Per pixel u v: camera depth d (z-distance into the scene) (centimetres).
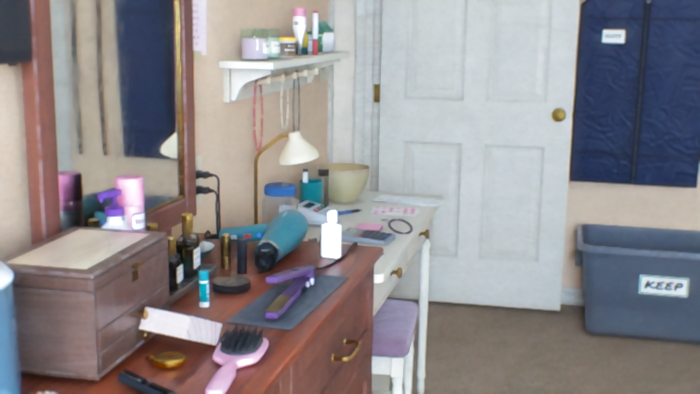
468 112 423.4
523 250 430.5
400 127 431.4
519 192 425.7
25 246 155.6
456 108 424.2
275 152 285.1
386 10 422.4
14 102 150.1
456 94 424.0
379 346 257.4
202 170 229.0
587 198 435.3
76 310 126.8
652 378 355.5
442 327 410.6
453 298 441.9
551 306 432.7
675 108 407.2
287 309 161.3
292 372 148.4
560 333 405.0
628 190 430.0
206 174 221.9
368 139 439.3
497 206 429.1
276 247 188.0
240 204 257.3
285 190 250.6
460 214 433.4
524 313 431.9
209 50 228.8
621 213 432.8
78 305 126.6
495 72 418.1
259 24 263.6
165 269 149.9
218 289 170.9
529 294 433.8
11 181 150.6
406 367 297.1
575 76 426.1
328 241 196.2
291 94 297.7
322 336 166.0
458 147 428.5
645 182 418.3
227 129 244.0
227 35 239.9
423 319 330.9
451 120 425.8
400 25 422.3
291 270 167.2
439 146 430.3
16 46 135.9
